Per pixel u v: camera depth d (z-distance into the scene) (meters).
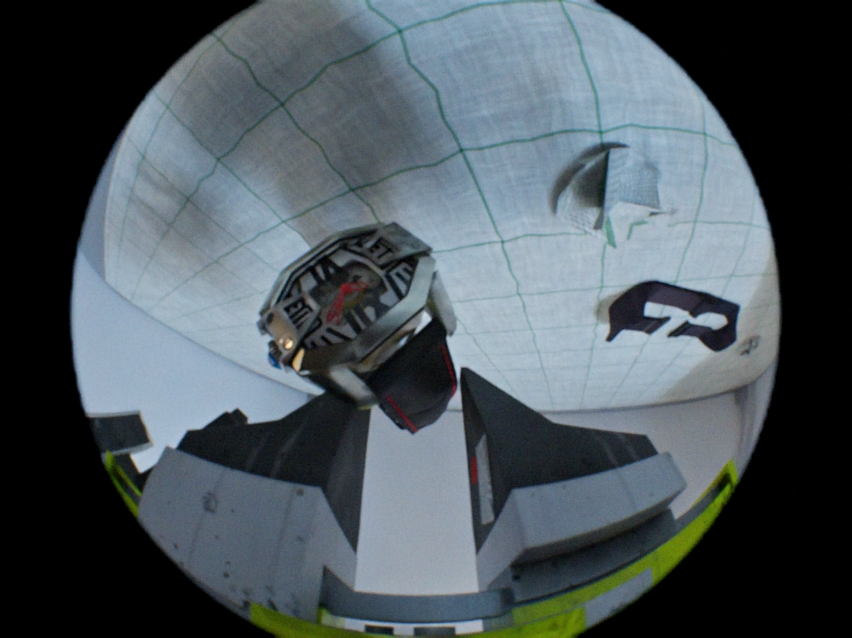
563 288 0.169
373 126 0.094
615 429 0.503
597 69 0.055
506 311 0.207
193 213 0.145
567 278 0.159
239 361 0.629
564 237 0.130
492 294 0.189
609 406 0.474
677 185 0.081
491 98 0.077
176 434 0.476
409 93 0.080
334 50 0.064
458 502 0.580
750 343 0.156
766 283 0.089
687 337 0.192
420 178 0.115
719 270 0.112
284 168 0.115
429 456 0.669
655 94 0.052
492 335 0.248
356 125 0.094
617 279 0.149
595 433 0.054
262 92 0.077
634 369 0.278
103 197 0.107
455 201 0.124
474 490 0.066
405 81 0.076
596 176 0.093
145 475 0.051
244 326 0.347
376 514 0.642
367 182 0.120
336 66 0.070
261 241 0.169
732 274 0.108
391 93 0.080
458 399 0.533
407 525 0.596
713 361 0.229
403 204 0.130
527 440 0.054
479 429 0.066
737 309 0.130
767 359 0.188
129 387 0.378
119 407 0.333
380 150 0.104
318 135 0.098
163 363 0.482
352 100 0.083
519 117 0.082
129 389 0.376
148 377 0.436
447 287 0.190
